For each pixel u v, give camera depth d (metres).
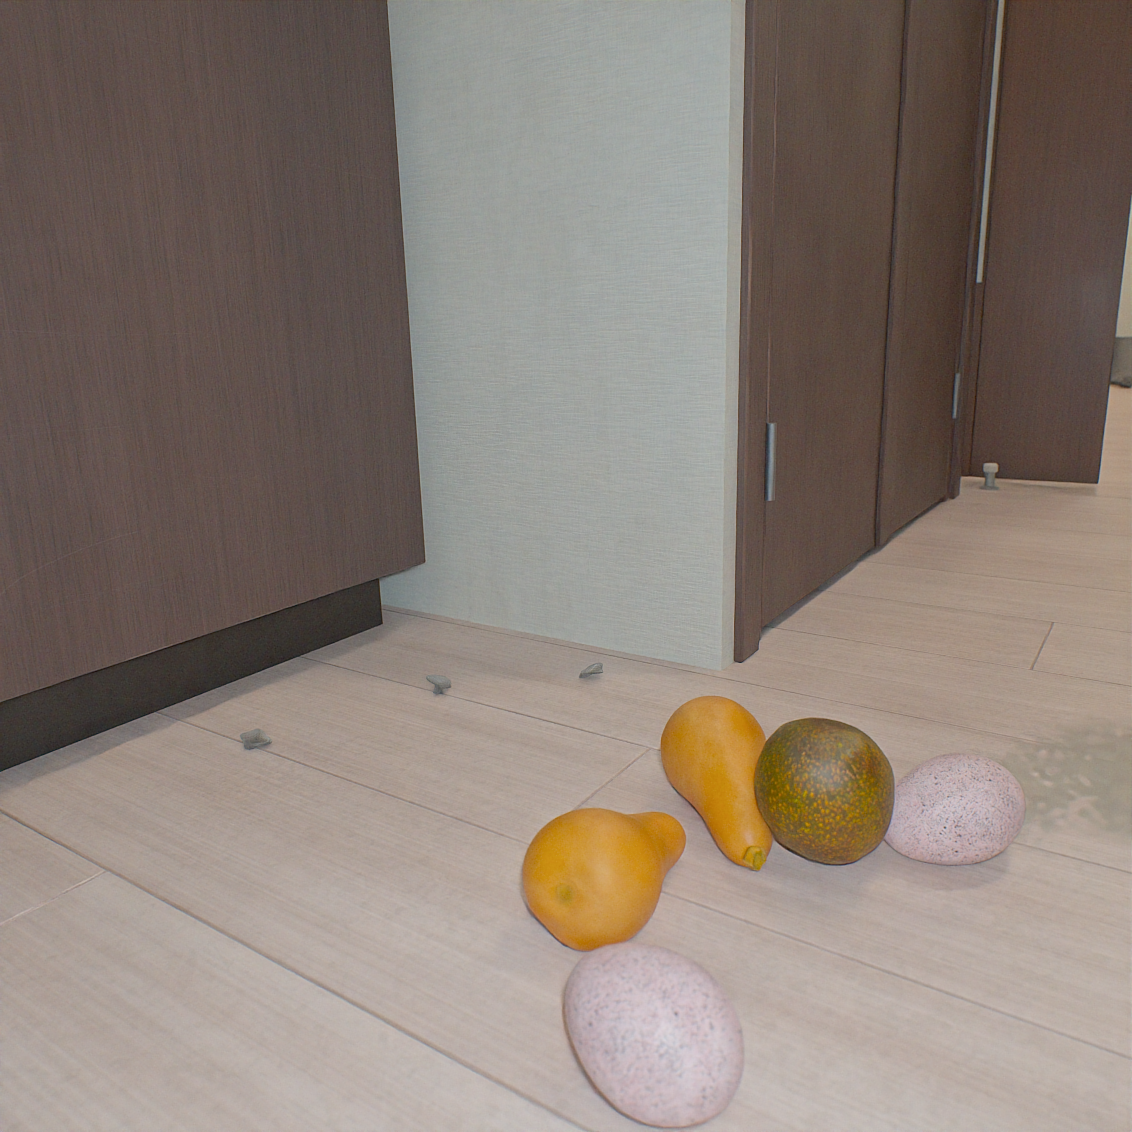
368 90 0.778
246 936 0.464
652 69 0.713
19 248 0.564
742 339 0.746
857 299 0.993
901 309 1.142
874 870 0.504
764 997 0.412
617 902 0.417
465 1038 0.393
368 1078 0.373
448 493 0.931
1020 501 1.480
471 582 0.940
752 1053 0.381
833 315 0.934
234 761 0.655
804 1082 0.365
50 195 0.576
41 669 0.605
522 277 0.823
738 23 0.682
